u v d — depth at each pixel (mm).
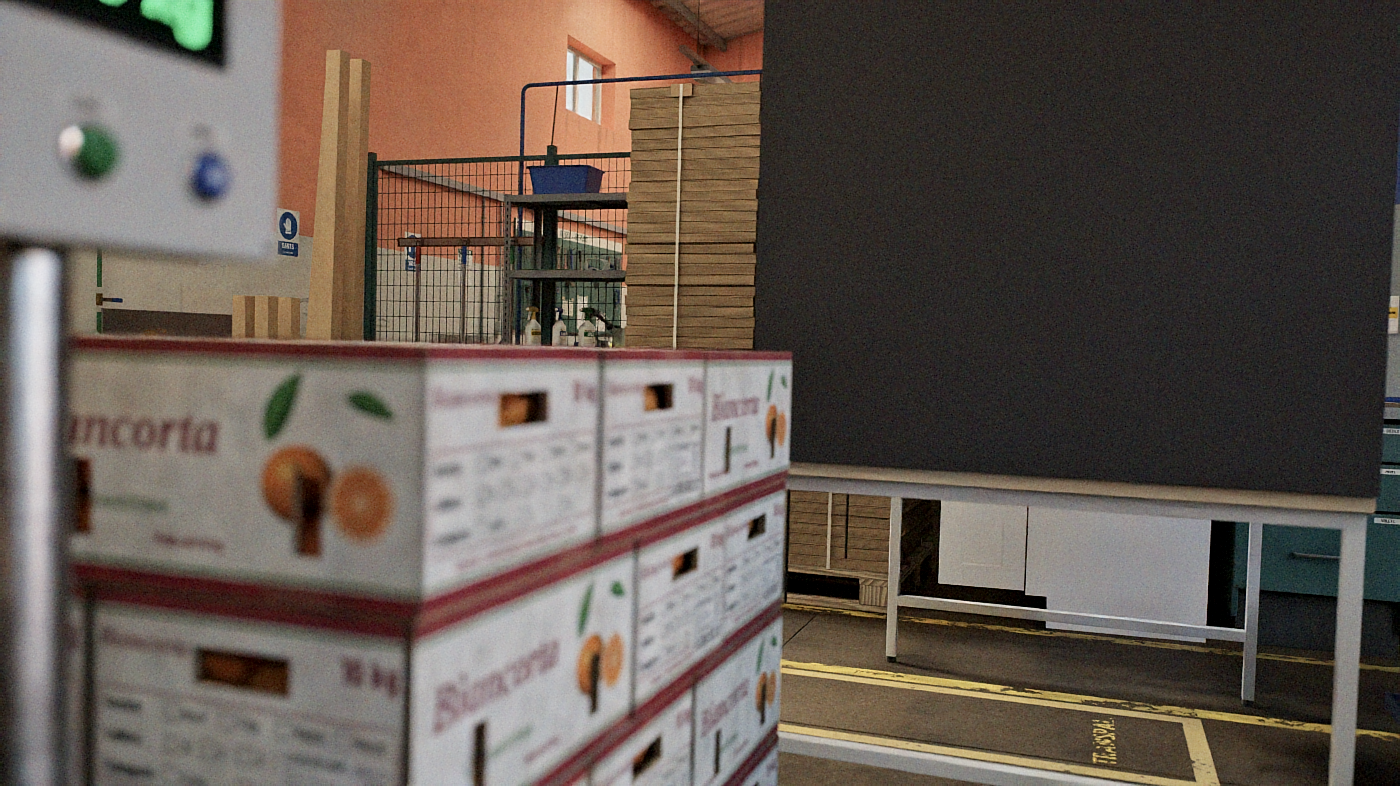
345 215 3802
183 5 588
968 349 2065
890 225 2110
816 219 2160
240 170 638
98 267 5369
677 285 4527
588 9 10434
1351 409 1848
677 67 12663
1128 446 1972
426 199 8045
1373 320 1833
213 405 831
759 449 1566
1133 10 1949
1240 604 3944
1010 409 2042
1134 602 4000
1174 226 1936
